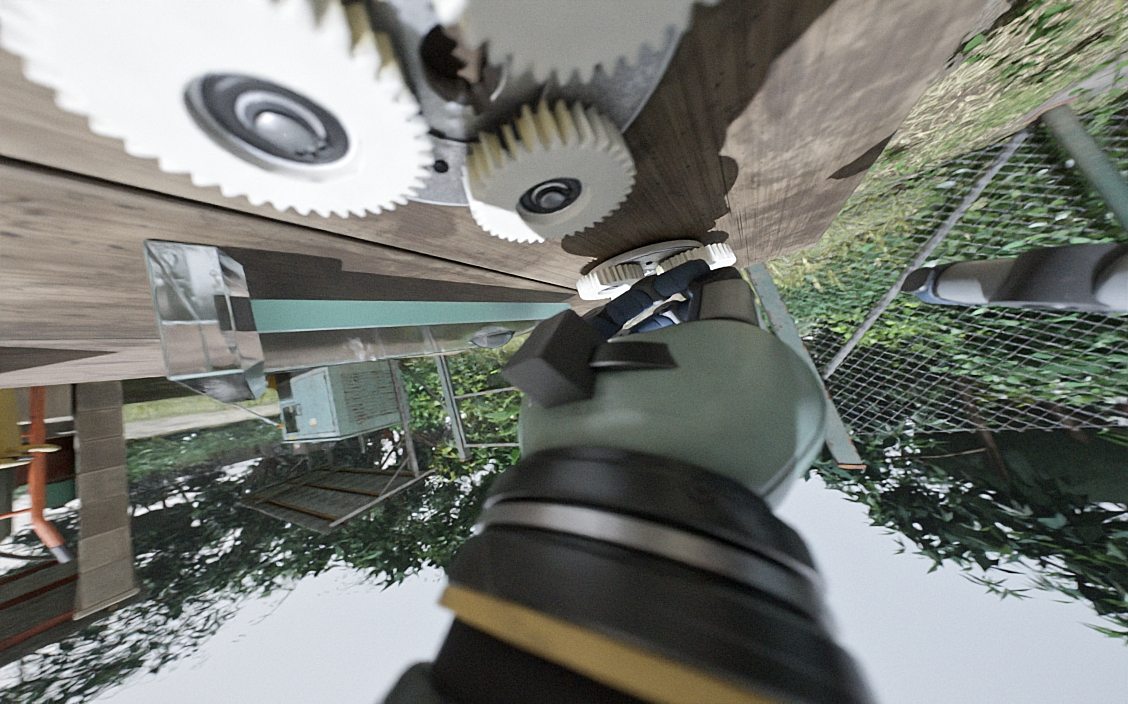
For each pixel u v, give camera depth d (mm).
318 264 133
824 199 166
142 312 148
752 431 51
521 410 99
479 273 180
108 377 264
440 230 124
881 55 78
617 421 56
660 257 186
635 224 153
